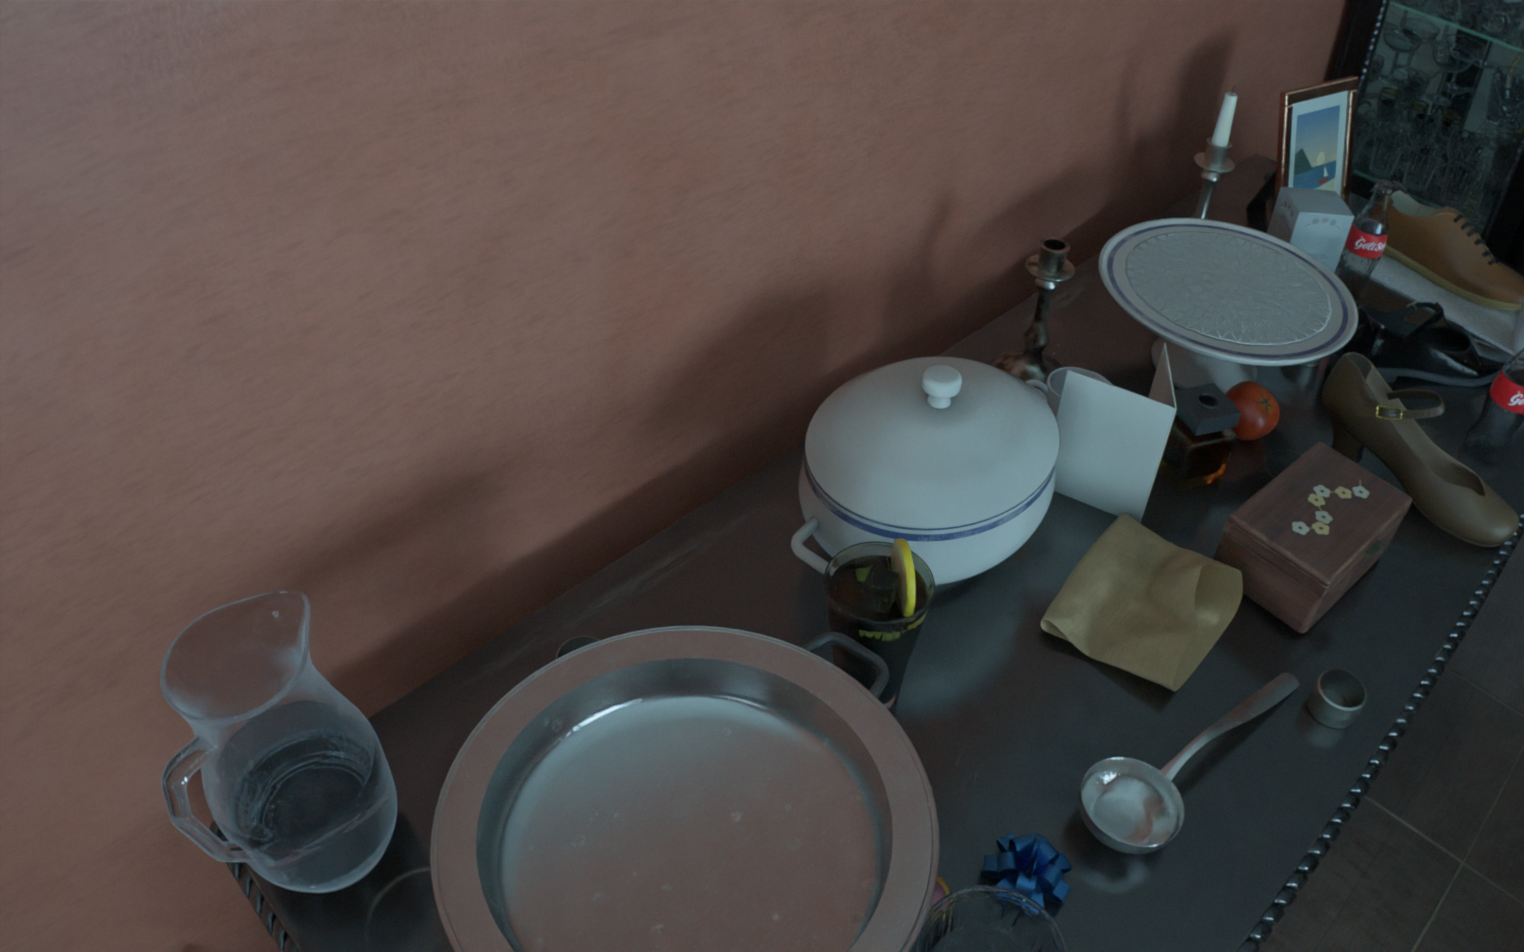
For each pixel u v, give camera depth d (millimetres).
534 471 1016
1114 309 1361
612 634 977
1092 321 1341
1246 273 1218
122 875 882
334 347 794
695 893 659
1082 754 880
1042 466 936
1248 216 1549
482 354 901
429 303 836
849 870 670
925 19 1081
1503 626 2188
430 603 1003
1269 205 1577
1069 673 942
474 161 800
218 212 676
